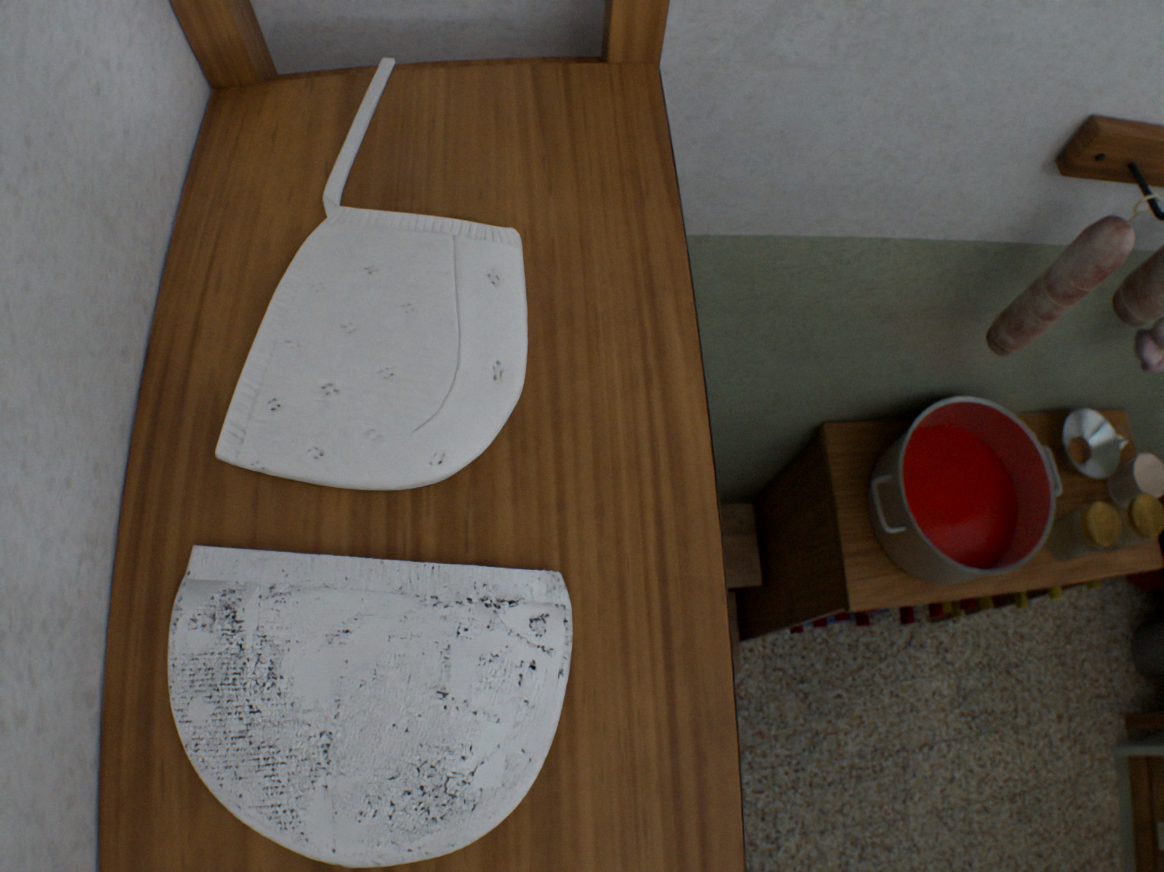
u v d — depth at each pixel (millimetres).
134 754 295
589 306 384
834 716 1943
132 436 355
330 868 280
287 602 313
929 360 1035
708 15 479
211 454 352
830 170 638
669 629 323
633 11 414
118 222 346
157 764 294
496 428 351
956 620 2040
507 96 440
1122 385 1160
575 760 301
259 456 343
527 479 349
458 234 388
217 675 300
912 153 612
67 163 297
